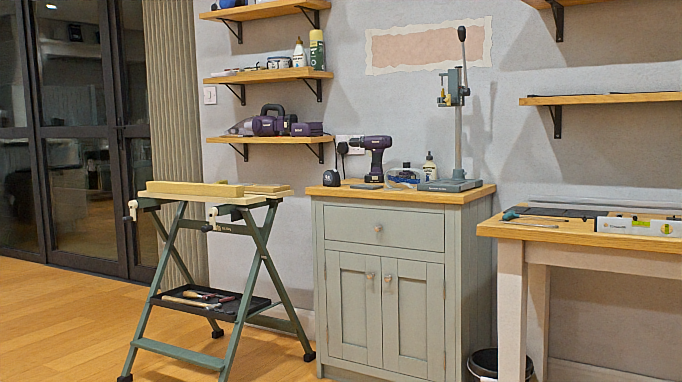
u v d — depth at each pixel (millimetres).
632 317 2013
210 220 2092
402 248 2090
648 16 1875
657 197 1925
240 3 2656
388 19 2375
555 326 2161
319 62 2495
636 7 1890
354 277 2228
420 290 2079
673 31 1843
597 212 1854
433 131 2329
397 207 2079
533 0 1880
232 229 2391
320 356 2358
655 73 1884
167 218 3317
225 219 3021
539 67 2077
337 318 2286
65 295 3619
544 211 1899
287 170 2758
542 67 2072
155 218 2488
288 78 2505
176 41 3099
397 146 2425
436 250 2017
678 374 1957
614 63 1945
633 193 1963
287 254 2823
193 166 3147
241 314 2192
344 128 2556
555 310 2154
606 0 1915
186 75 3078
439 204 1989
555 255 1694
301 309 2808
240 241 2983
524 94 2118
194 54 3065
